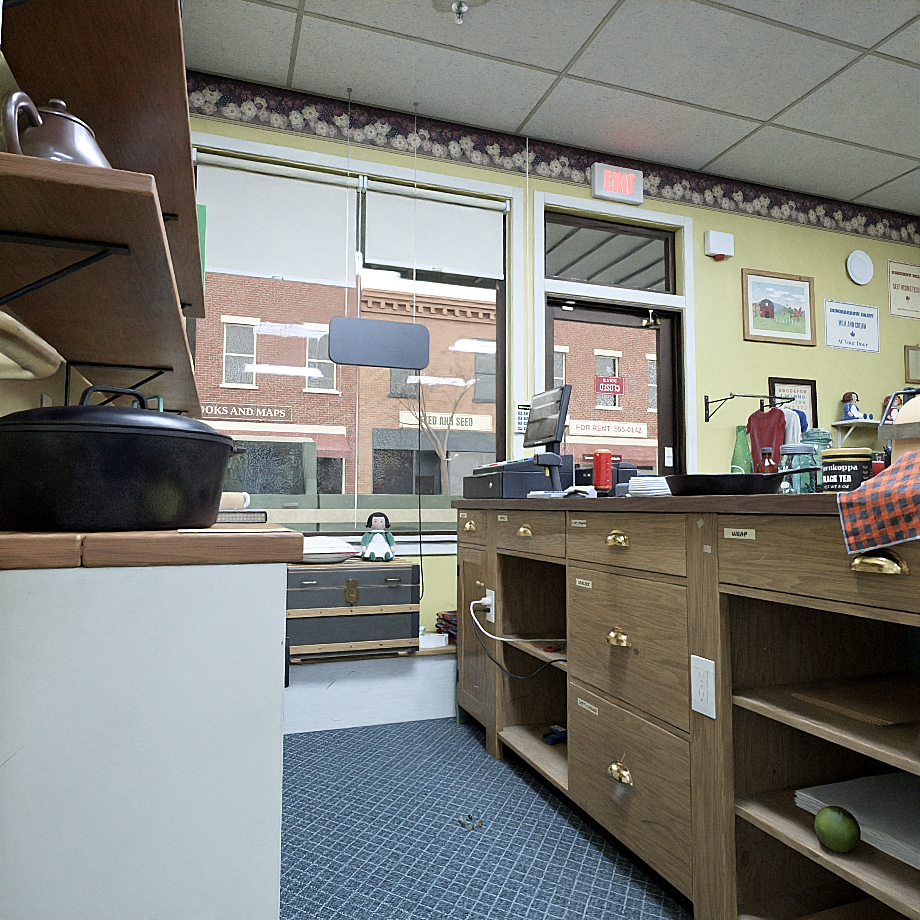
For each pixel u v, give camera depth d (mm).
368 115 3463
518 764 2431
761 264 4262
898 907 1047
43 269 869
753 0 2745
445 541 3449
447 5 2778
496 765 2421
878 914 1338
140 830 621
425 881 1673
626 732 1692
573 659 1953
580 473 2525
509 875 1701
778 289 4284
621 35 2951
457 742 2654
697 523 1460
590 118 3585
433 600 3413
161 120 1149
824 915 1335
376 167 3446
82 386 1662
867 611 1074
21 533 635
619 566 1744
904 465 1035
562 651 2271
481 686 2626
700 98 3404
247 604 664
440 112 3535
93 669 617
